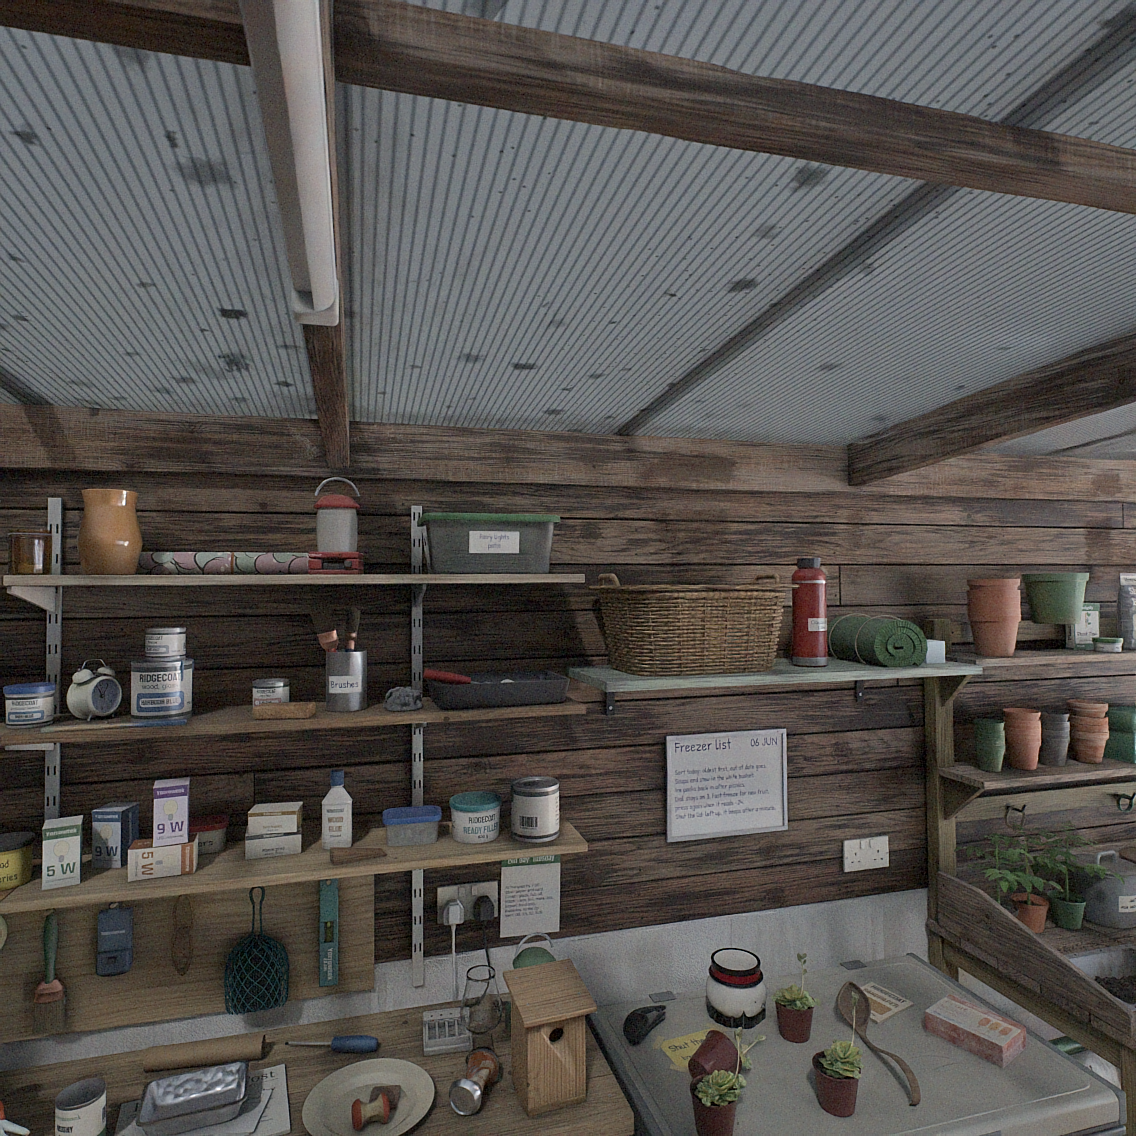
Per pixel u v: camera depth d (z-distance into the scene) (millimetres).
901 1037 1663
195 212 894
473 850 1583
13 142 762
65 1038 1571
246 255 996
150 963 1602
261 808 1575
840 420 1862
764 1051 1616
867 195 893
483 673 1793
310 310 800
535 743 1859
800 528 2080
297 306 796
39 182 828
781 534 2063
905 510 2175
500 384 1532
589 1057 1545
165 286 1076
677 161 820
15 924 1538
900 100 733
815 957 2054
